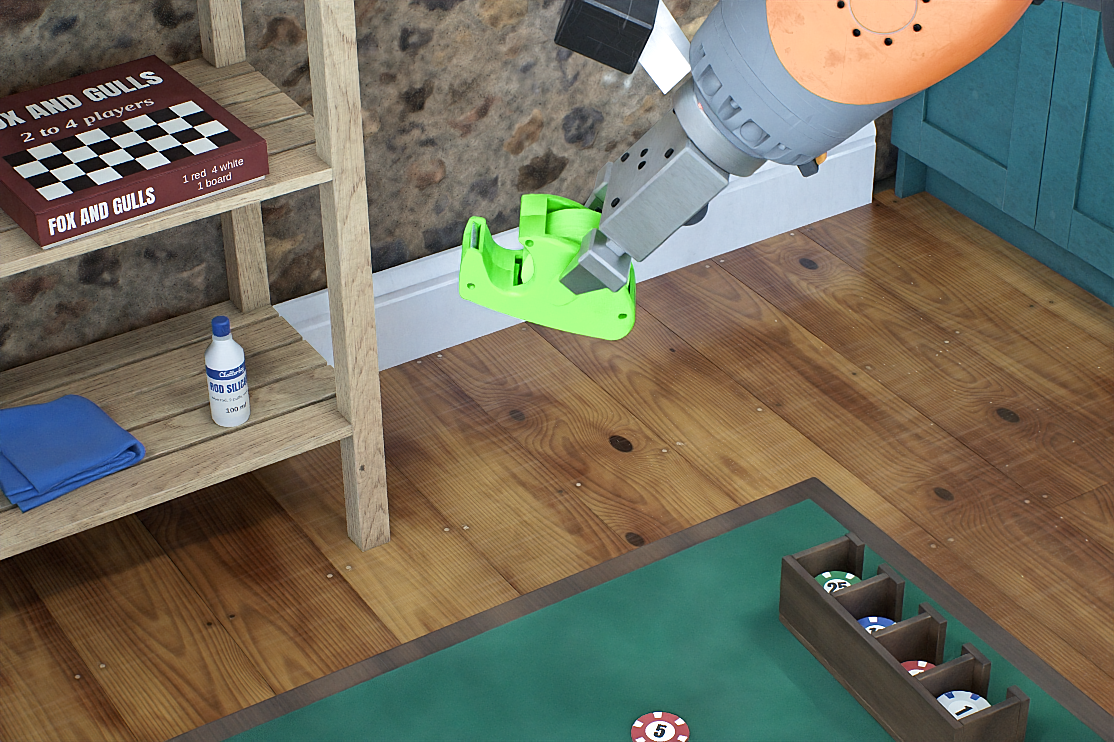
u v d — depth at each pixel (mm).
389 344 3159
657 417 3068
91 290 2891
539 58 3113
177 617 2715
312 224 3035
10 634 2692
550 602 1580
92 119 2511
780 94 1151
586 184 3274
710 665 1519
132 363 2841
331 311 2651
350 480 2775
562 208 1284
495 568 2790
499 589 2755
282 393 2770
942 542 2825
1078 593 2736
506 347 3223
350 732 1466
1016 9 1111
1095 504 2890
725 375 3155
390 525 2867
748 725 1468
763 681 1504
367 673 1518
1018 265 3403
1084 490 2915
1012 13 1112
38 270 2832
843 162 3494
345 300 2610
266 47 2859
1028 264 3406
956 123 3382
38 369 2822
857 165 3515
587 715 1477
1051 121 3182
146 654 2658
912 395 3107
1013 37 3209
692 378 3149
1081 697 1490
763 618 1560
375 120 3005
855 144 3494
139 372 2814
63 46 2702
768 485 2932
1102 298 3311
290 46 2878
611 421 3061
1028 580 2759
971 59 1147
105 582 2774
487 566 2793
